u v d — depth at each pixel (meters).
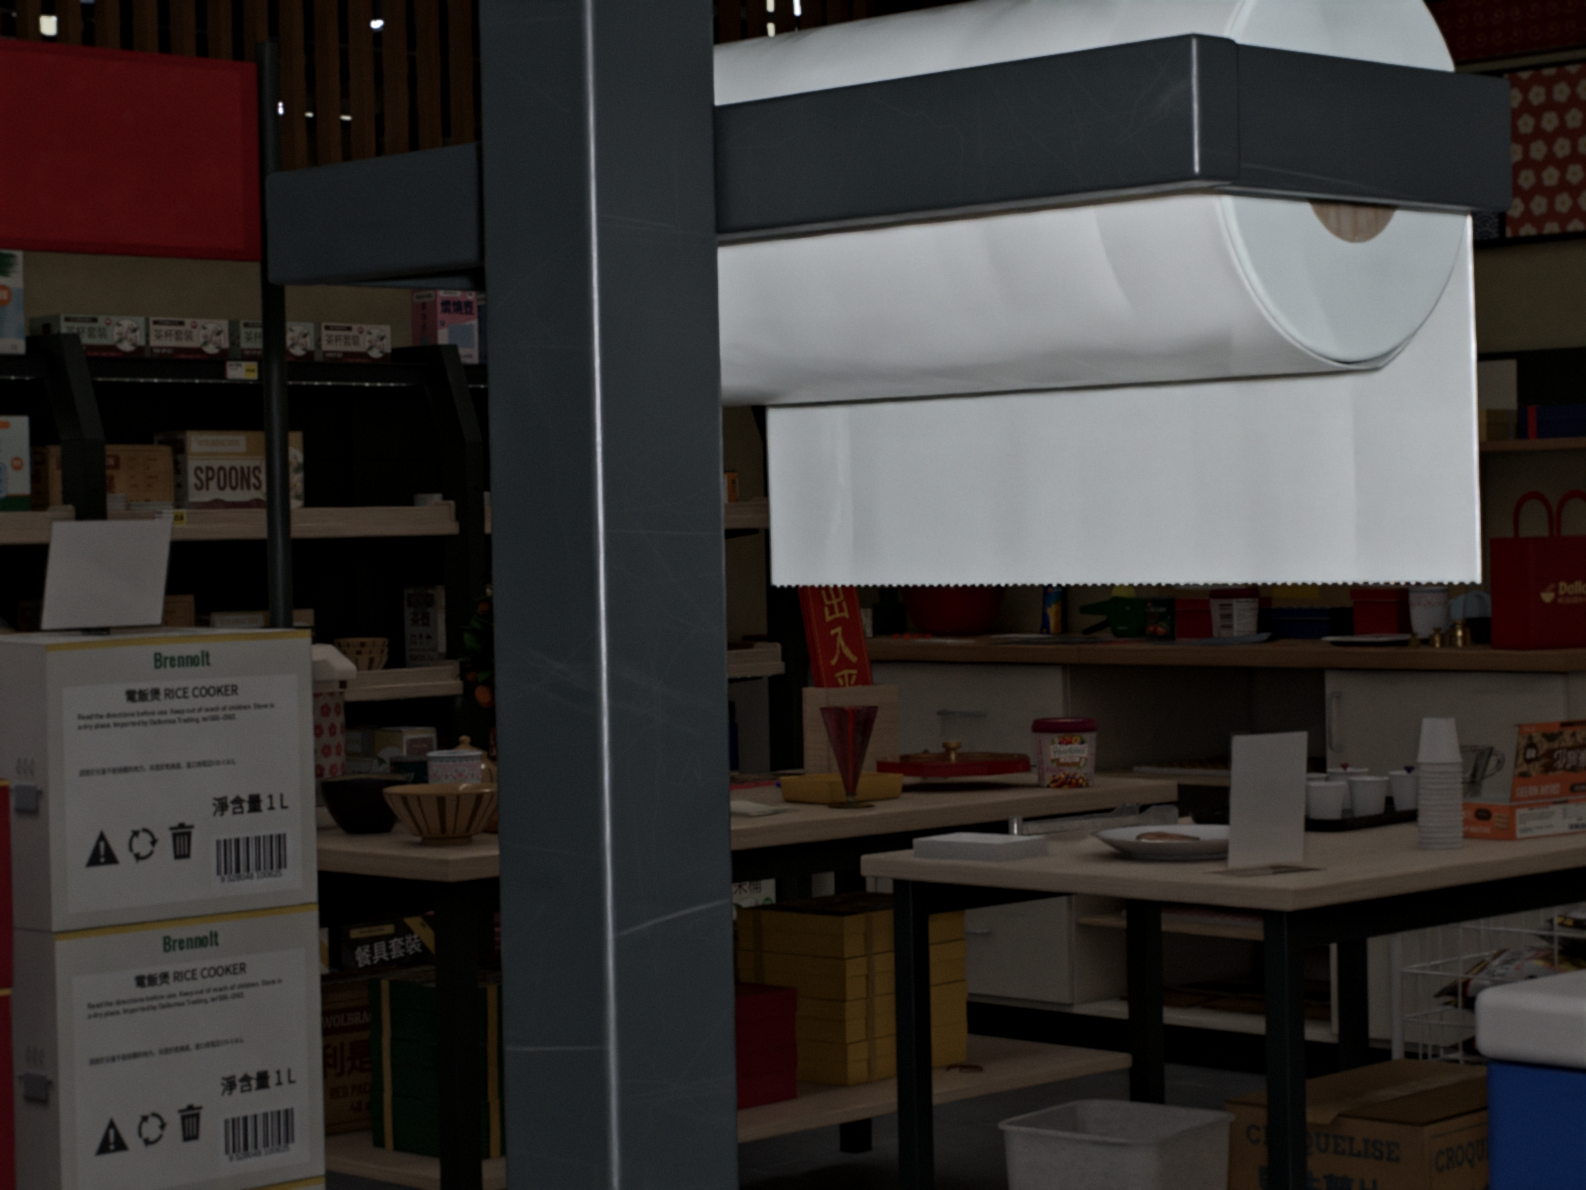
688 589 0.780
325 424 7.482
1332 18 0.776
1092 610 8.069
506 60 0.779
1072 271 0.789
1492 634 6.738
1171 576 0.889
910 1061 3.802
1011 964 7.593
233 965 2.928
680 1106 0.778
